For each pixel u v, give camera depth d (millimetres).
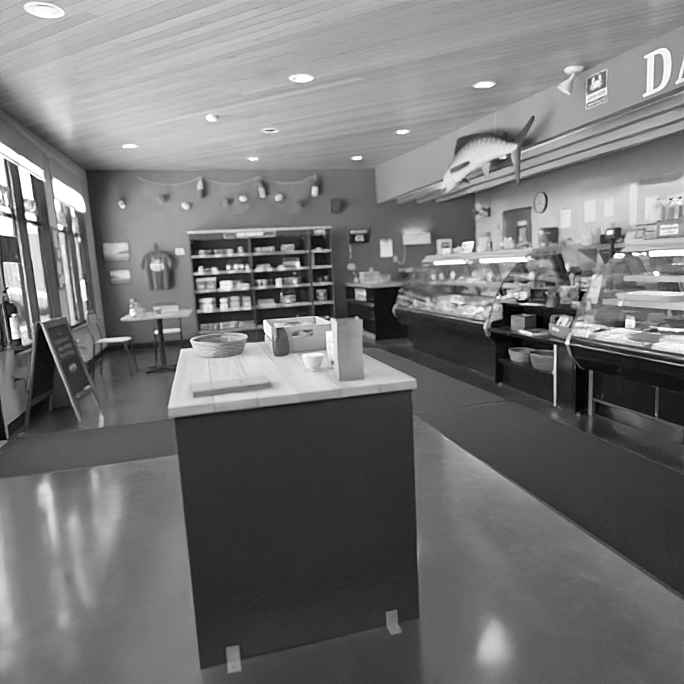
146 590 2126
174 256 9167
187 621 1923
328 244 9613
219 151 7484
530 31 3601
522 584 2032
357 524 1759
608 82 4302
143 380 6400
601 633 1749
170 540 2515
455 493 2852
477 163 5926
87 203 8554
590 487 2821
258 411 1622
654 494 2700
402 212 10112
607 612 1849
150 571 2261
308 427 1670
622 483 2848
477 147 5819
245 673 1660
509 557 2219
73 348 5021
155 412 4877
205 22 3229
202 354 2411
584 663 1625
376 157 8627
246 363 2199
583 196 7577
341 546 1755
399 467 1771
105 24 3195
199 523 1622
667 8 3327
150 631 1880
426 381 5500
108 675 1683
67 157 7423
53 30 3246
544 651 1683
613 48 4007
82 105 4892
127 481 3269
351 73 4319
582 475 2978
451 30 3523
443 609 1912
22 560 2408
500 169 6772
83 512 2869
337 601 1778
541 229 8073
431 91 4945
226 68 4066
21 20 3090
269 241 9533
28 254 5346
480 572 2124
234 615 1691
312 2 3027
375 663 1672
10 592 2164
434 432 3880
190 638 1833
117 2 2922
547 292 4567
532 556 2217
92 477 3367
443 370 6030
